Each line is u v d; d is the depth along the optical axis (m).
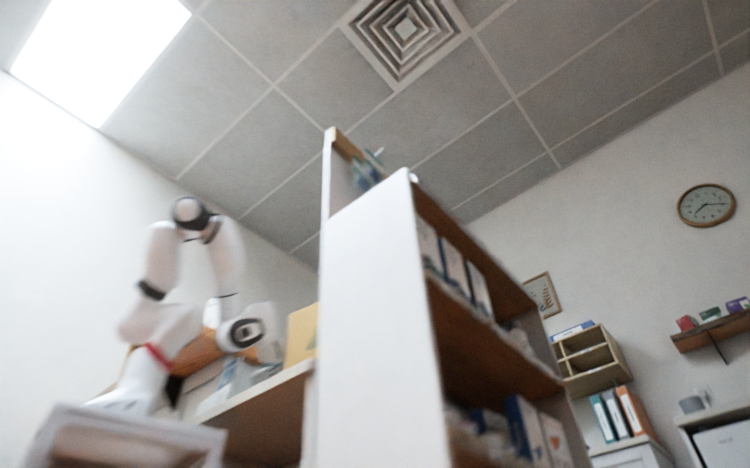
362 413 0.874
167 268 1.354
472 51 2.962
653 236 2.973
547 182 3.771
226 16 2.725
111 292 2.784
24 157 2.738
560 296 3.203
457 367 1.272
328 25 2.794
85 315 2.601
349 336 1.006
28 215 2.603
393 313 0.950
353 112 3.246
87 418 0.955
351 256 1.148
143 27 2.740
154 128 3.258
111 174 3.170
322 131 3.345
